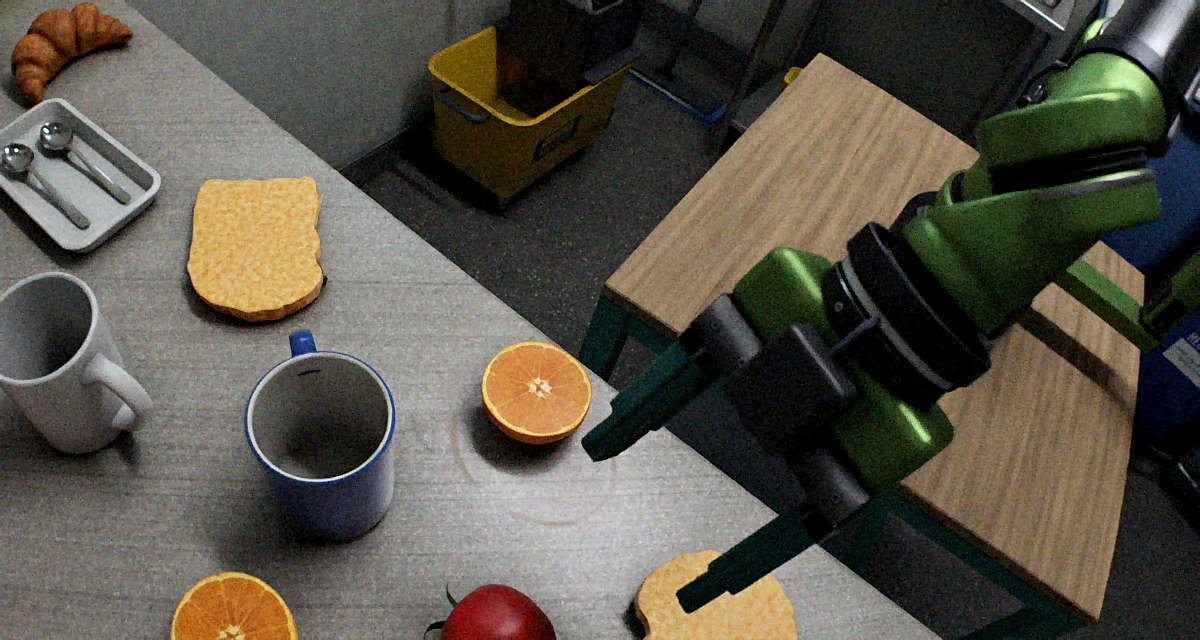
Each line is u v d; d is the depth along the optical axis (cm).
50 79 60.6
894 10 192.9
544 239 181.9
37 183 53.9
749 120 201.3
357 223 58.5
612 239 186.3
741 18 225.4
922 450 24.4
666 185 201.3
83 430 41.0
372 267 56.4
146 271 52.0
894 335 24.5
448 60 165.9
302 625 40.9
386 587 43.4
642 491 50.4
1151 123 21.7
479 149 167.3
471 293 56.8
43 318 41.6
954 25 184.2
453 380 52.4
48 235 51.7
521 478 49.3
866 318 24.9
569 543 47.4
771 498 125.7
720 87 233.3
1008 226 22.5
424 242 58.8
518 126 154.2
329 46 140.9
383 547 44.7
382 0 144.3
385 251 57.5
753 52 182.1
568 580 46.0
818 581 49.0
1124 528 167.5
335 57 144.5
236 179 58.6
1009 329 75.0
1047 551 60.0
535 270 176.0
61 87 61.0
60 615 37.2
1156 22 22.7
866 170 84.8
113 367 38.3
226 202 54.8
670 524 49.5
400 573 44.0
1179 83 22.7
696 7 208.4
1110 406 72.1
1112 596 155.0
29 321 40.7
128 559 40.4
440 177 186.9
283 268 52.5
